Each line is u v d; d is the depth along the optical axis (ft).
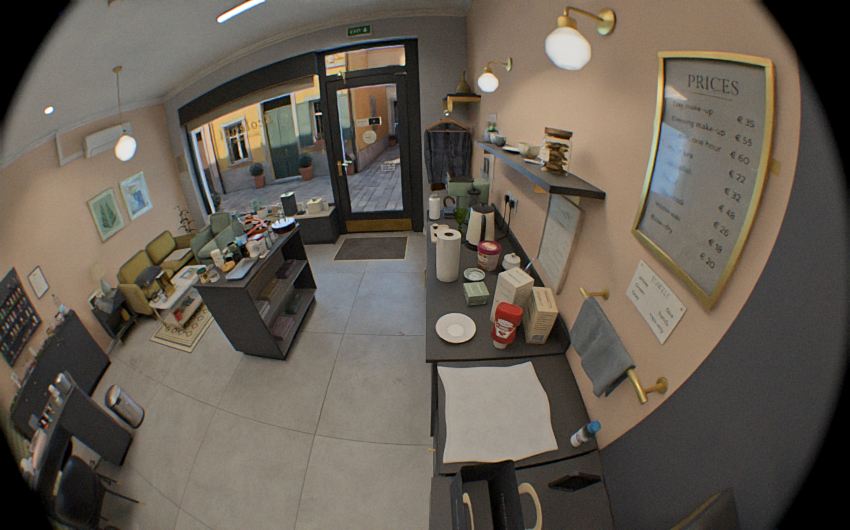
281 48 6.343
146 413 3.685
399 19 5.970
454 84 7.514
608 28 0.955
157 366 5.109
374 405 4.997
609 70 1.229
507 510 1.009
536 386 2.168
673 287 1.054
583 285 2.229
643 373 1.259
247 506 2.756
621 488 1.029
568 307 2.532
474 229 4.185
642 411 1.172
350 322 7.107
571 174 2.230
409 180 10.296
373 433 4.454
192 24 2.530
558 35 1.100
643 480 0.855
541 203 3.177
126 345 5.494
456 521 1.083
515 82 3.360
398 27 6.182
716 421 0.486
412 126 8.896
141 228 7.185
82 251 3.755
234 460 3.522
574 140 2.107
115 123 4.049
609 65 1.201
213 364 5.578
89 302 3.985
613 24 0.883
